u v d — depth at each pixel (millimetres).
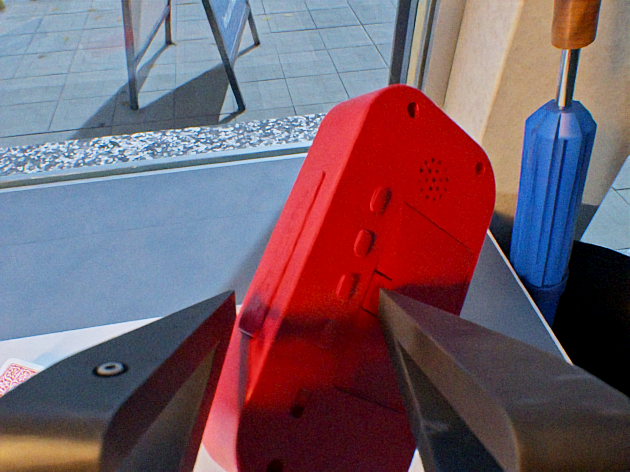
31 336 374
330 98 1682
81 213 471
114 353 92
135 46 1542
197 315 117
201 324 111
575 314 616
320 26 2098
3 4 2275
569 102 318
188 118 1603
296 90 1722
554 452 67
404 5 612
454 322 109
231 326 140
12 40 2034
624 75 431
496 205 524
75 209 475
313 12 2206
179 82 1772
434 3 462
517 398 73
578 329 627
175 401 114
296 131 618
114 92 1727
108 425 69
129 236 448
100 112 1634
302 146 554
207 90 1728
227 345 137
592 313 599
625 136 485
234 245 439
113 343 97
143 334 102
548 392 74
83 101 1684
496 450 73
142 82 1773
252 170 515
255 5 2270
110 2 2318
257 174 510
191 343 104
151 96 1704
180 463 102
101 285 408
